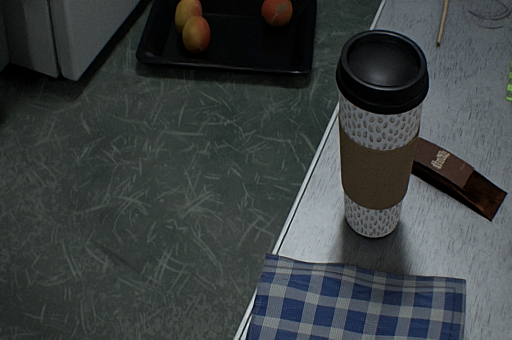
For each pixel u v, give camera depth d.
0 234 1.656
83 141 1.851
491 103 0.681
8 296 1.546
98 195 1.734
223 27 2.145
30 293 1.552
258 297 0.539
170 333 1.493
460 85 0.697
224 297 1.550
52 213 1.698
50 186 1.752
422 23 0.760
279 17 2.092
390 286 0.542
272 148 1.831
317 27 2.147
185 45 2.039
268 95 1.957
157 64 2.043
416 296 0.535
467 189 0.602
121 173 1.779
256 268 1.598
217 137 1.857
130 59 2.059
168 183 1.758
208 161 1.804
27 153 1.825
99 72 2.024
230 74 2.013
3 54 1.800
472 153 0.639
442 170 0.611
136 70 2.028
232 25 2.151
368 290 0.540
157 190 1.744
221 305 1.537
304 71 1.953
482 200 0.598
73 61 1.896
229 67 1.967
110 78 2.007
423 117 0.669
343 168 0.560
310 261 0.566
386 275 0.548
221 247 1.635
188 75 2.012
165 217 1.690
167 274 1.588
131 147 1.836
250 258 1.615
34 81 2.004
